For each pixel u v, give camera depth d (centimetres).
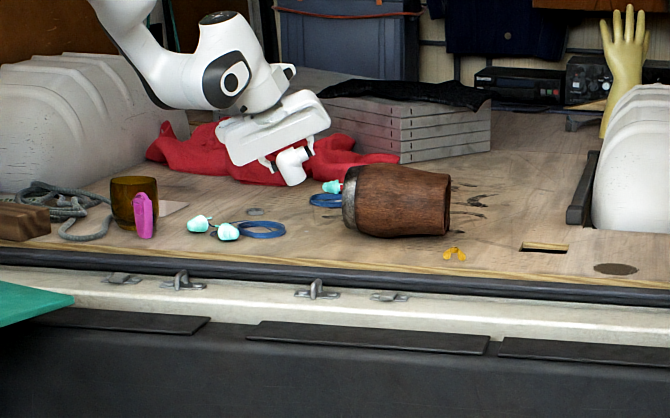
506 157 288.3
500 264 195.2
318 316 182.9
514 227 220.2
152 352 176.2
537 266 195.1
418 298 188.7
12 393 180.3
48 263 192.1
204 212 220.4
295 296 186.6
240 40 206.2
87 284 187.9
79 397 179.6
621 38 315.0
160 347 175.9
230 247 197.7
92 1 183.8
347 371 174.8
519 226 221.1
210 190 238.5
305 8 367.4
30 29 256.0
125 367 177.4
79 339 176.6
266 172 248.4
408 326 182.3
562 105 376.6
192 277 192.3
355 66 373.2
